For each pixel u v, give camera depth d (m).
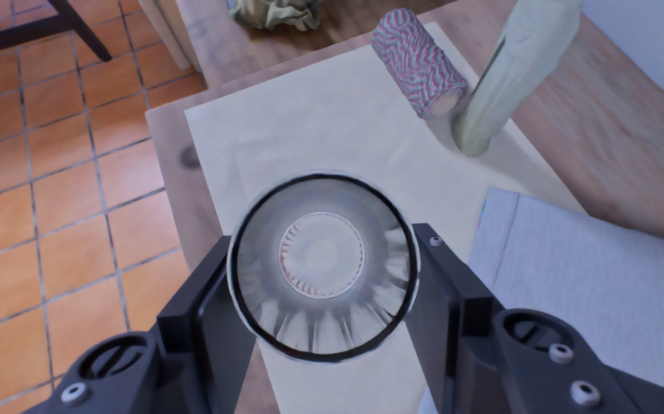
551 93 0.322
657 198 0.279
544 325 0.052
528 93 0.218
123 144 1.322
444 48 0.346
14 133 1.357
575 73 0.330
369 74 0.336
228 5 0.446
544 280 0.250
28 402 0.994
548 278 0.251
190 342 0.056
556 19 0.170
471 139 0.281
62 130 1.355
